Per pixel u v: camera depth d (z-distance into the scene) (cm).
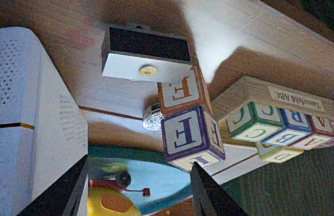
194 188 15.7
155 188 63.1
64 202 12.3
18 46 20.7
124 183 50.3
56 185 13.0
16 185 16.4
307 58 30.8
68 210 12.7
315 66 32.2
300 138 36.7
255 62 30.3
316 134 35.6
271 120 32.0
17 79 19.5
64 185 13.1
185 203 274.1
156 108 34.3
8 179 16.4
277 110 33.4
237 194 99.9
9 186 16.2
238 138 33.8
